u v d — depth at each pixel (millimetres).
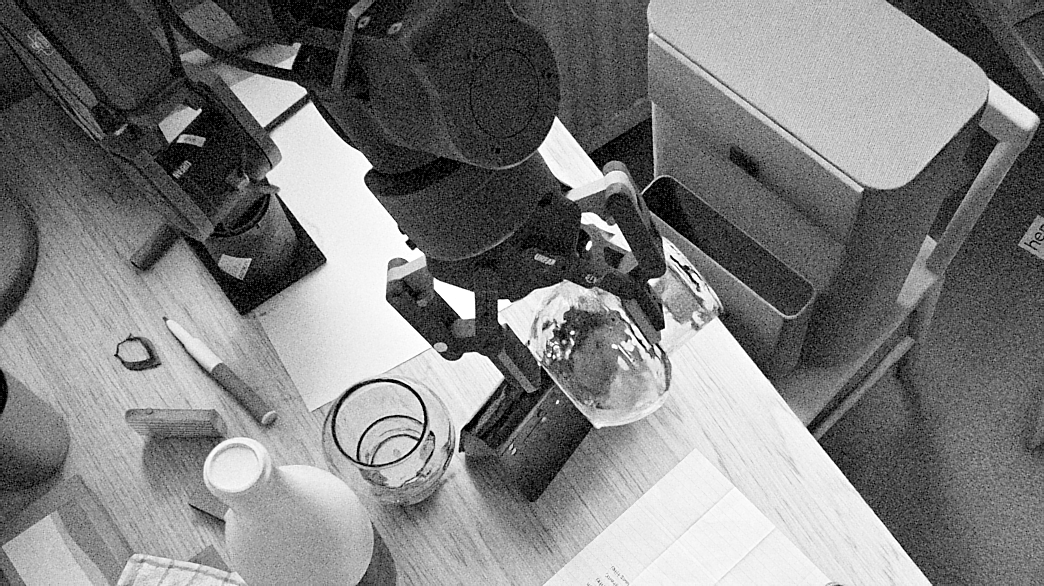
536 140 511
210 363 954
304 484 709
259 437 947
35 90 1152
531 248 609
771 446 942
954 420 1654
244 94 1048
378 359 967
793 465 937
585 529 921
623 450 942
